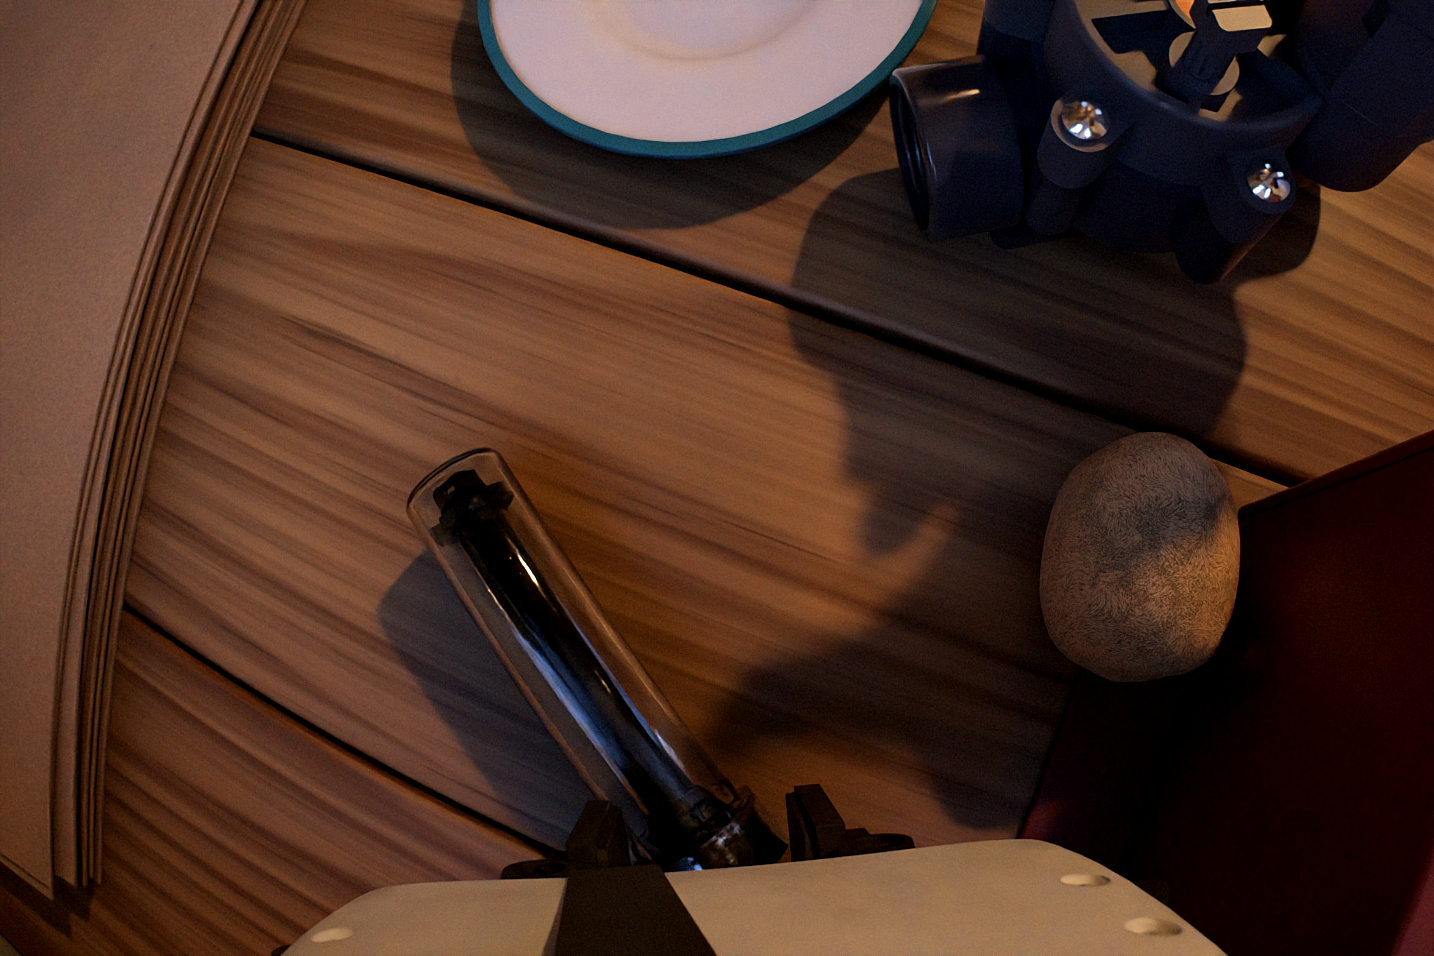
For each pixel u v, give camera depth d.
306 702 0.219
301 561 0.227
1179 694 0.212
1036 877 0.101
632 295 0.239
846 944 0.081
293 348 0.239
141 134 0.227
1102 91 0.178
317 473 0.232
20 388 0.212
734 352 0.236
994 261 0.239
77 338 0.214
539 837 0.212
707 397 0.233
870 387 0.233
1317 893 0.118
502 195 0.246
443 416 0.234
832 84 0.234
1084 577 0.181
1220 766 0.174
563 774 0.215
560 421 0.233
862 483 0.228
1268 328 0.234
